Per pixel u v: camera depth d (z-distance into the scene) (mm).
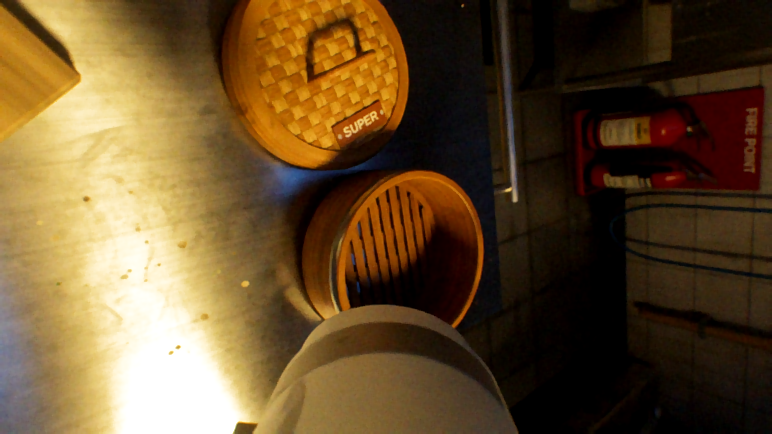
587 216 2135
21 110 227
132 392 286
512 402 1902
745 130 1695
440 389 98
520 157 1780
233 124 309
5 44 221
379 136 348
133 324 283
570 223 2049
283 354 349
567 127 1962
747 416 1929
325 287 315
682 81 1844
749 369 1882
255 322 332
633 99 2014
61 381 263
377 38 340
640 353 2258
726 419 2000
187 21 286
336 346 122
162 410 298
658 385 2161
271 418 102
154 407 295
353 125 330
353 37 324
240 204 317
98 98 261
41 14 242
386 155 391
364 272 374
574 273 2111
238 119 311
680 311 2056
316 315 364
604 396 2004
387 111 352
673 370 2143
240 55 279
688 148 1862
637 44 1869
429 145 421
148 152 279
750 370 1880
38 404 257
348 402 91
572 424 1853
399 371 103
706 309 1965
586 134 1973
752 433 1928
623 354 2327
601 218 2218
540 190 1883
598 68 1701
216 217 308
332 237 309
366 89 335
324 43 311
